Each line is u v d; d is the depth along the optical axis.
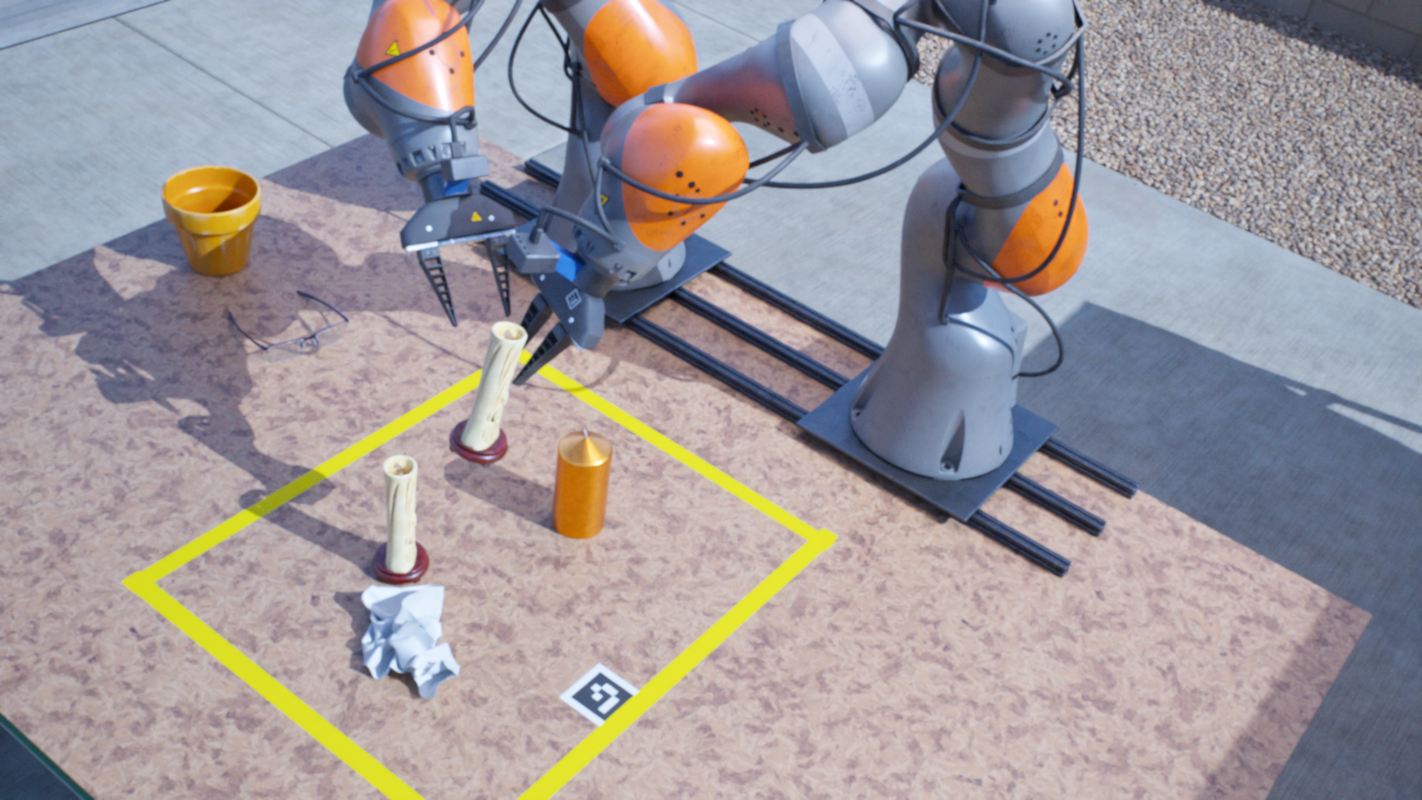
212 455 1.958
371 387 2.107
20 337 2.091
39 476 1.888
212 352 2.121
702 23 4.876
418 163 1.668
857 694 1.785
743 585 1.901
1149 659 1.893
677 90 1.604
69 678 1.654
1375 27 5.442
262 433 2.004
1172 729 1.808
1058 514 2.082
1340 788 2.722
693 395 2.188
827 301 3.724
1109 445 3.421
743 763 1.685
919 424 2.046
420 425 2.058
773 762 1.691
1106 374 3.637
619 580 1.879
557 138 4.175
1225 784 1.752
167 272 2.252
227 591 1.781
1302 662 1.925
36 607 1.725
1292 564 3.184
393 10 1.654
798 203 4.073
